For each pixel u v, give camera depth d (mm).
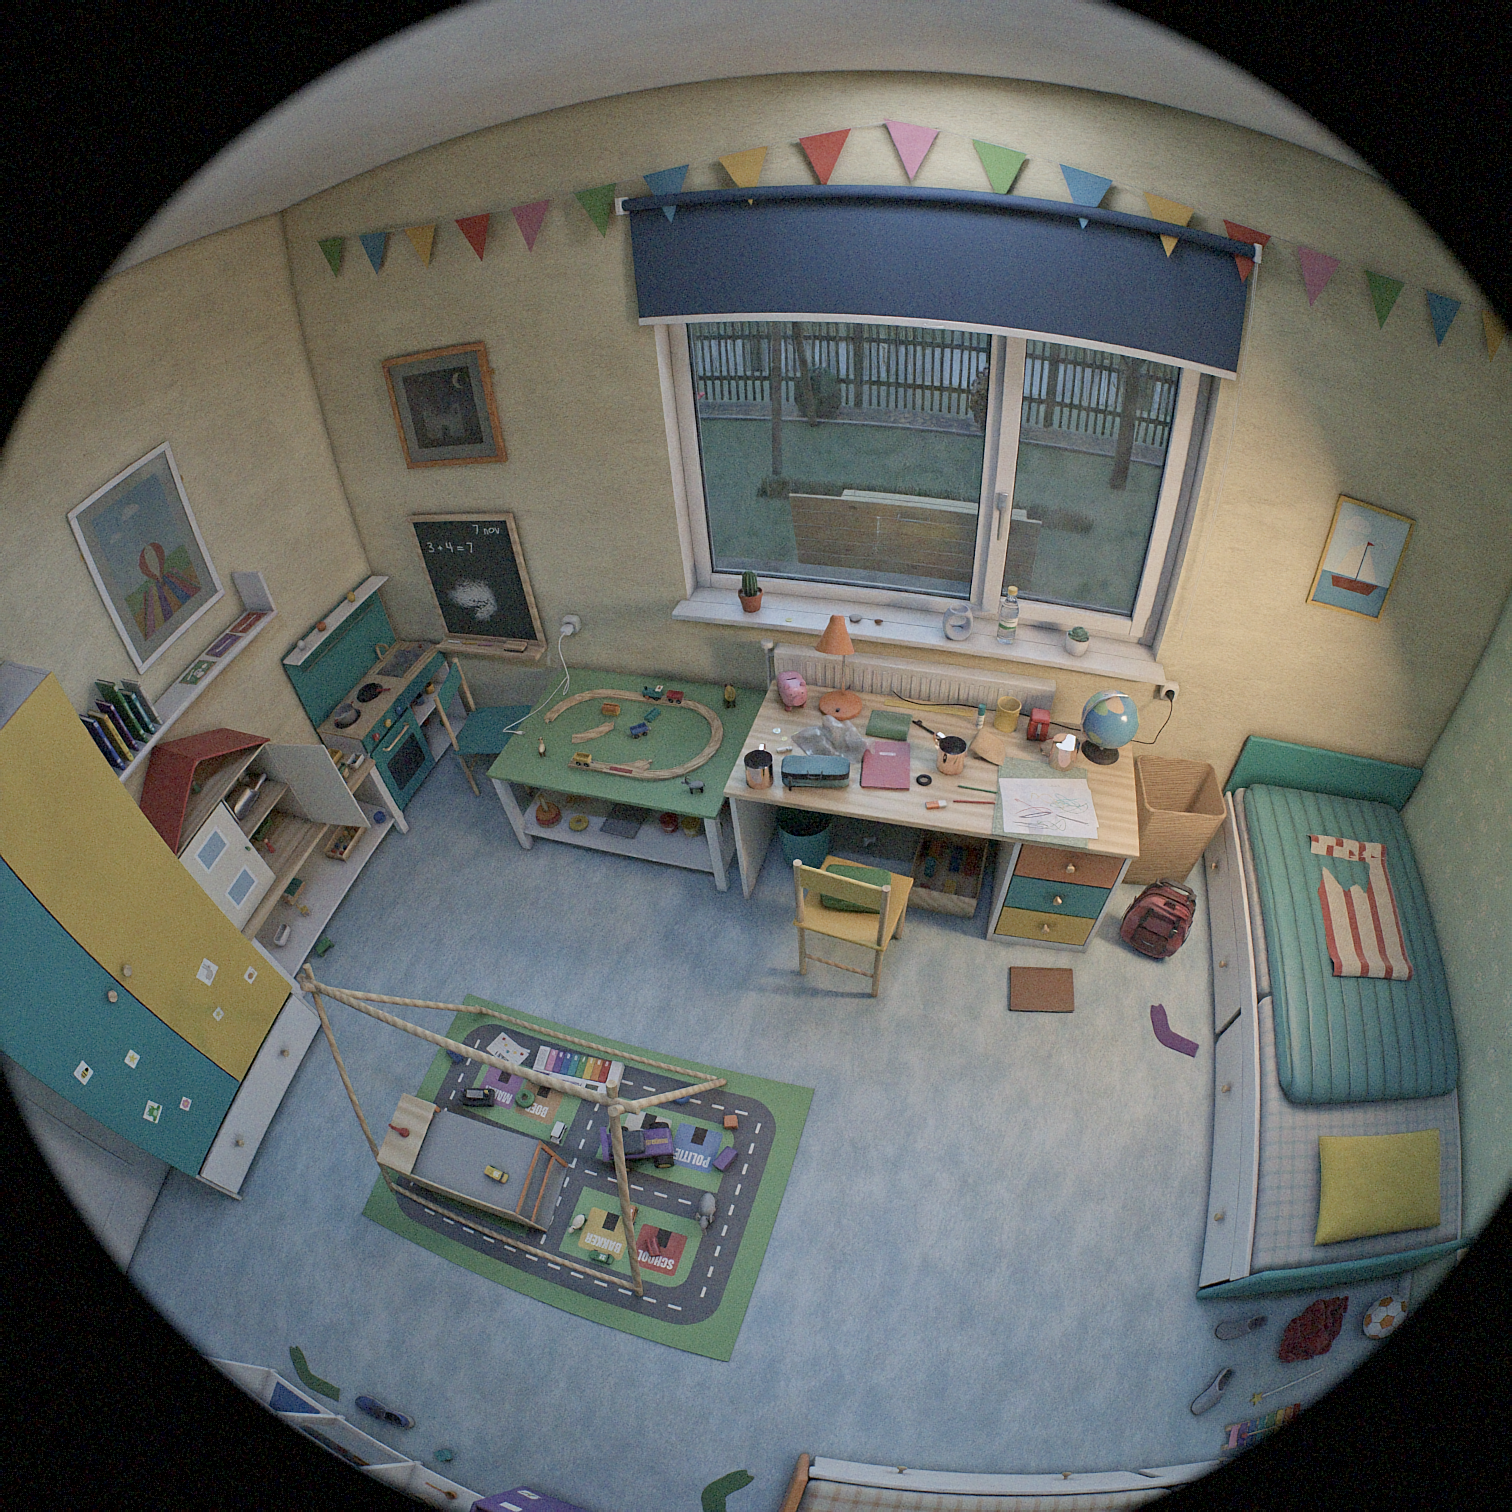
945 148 1455
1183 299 1565
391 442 2567
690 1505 1232
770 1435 1435
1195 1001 2405
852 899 2173
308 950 2566
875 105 1396
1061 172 1417
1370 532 1827
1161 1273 1695
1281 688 2365
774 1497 1261
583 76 1128
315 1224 1834
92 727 1623
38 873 1165
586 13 643
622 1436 1414
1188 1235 1773
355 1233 1838
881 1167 2093
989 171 1455
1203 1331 1503
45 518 1347
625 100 1477
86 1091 1240
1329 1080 1682
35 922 1144
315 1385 1352
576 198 1754
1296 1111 1690
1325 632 2147
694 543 2751
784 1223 1970
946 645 2559
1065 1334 1603
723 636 2908
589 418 2351
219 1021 1855
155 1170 1767
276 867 2443
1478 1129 1379
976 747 2441
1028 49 894
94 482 1513
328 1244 1787
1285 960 2011
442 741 3517
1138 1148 2035
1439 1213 1226
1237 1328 1449
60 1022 1191
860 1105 2255
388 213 1817
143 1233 1598
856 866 2431
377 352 2266
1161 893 2384
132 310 1369
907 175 1546
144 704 1851
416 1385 1452
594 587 2885
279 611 2593
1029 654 2511
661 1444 1401
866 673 2711
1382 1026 1759
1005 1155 2085
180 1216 1713
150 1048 1535
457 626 3189
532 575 2913
